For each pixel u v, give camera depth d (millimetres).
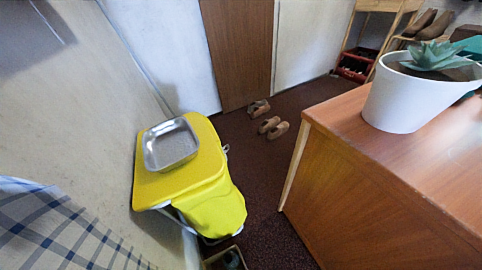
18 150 204
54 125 278
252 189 1083
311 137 429
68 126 311
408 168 235
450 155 235
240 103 1744
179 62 1265
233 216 738
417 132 278
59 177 249
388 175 242
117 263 287
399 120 263
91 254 243
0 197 143
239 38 1279
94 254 248
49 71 312
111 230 289
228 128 1602
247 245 852
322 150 407
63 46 388
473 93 295
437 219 213
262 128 1399
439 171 222
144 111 895
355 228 396
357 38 1798
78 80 401
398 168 239
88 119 382
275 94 1862
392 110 260
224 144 1449
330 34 1593
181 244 632
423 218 231
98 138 393
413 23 1323
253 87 1665
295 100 1734
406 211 258
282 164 1181
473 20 1008
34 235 177
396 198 263
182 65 1289
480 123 262
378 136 289
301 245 805
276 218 923
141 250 377
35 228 178
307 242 738
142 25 1022
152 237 449
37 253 176
